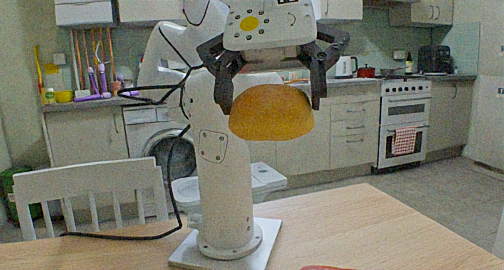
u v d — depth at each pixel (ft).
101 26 7.040
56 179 2.146
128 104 6.711
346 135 8.031
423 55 9.611
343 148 8.097
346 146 8.112
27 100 7.169
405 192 7.465
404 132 8.173
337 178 8.526
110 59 7.160
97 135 6.163
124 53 7.637
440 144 9.235
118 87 6.902
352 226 1.871
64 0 6.140
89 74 7.204
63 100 6.219
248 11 0.998
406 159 8.772
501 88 7.198
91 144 6.165
